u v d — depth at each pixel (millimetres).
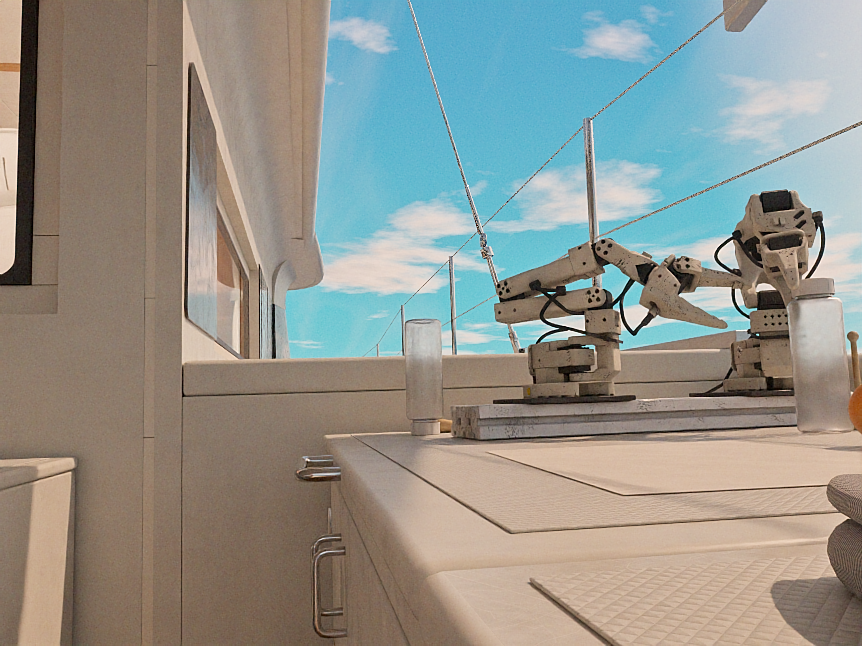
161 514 1205
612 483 394
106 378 1215
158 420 1220
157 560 1196
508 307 943
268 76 2288
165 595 1192
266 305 4167
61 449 1191
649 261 883
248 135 2588
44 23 1304
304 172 3269
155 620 1185
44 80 1293
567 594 178
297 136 2859
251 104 2399
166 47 1292
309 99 2482
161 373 1230
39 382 1197
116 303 1230
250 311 3500
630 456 564
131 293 1236
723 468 453
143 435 1215
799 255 835
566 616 166
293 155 3074
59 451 1190
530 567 215
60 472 1103
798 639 141
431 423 1053
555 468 488
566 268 913
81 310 1220
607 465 497
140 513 1200
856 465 445
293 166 3215
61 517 1111
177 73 1290
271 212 3766
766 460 495
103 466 1199
